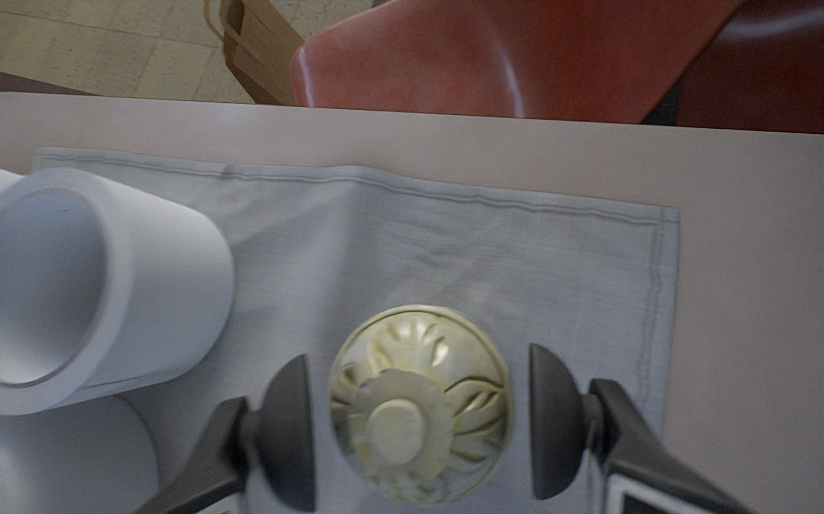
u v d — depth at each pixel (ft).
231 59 2.543
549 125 0.460
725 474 0.360
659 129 0.430
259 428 0.238
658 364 0.387
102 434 0.457
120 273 0.366
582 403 0.252
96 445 0.442
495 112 1.520
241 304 0.512
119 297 0.361
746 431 0.362
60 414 0.449
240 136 0.567
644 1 0.859
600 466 0.254
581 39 1.143
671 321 0.391
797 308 0.370
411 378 0.270
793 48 1.261
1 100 0.714
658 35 0.800
